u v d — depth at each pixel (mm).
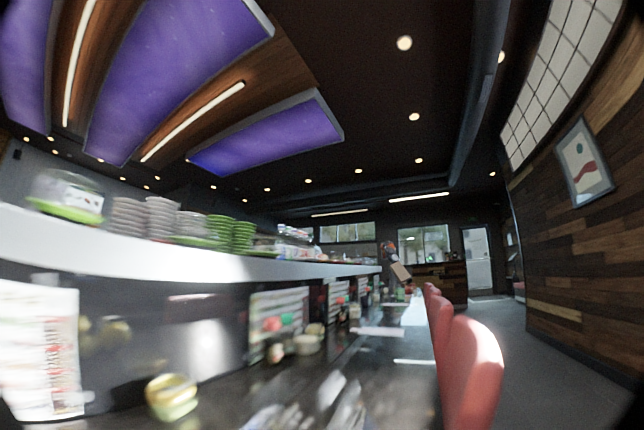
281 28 1441
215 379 378
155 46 1193
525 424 497
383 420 262
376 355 569
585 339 735
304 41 1587
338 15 1339
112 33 1103
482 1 843
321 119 2277
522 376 926
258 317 548
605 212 697
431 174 4114
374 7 1246
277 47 1625
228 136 2555
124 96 1618
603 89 533
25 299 111
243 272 519
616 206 595
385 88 2096
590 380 484
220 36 1243
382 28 1420
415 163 3713
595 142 707
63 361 132
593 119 690
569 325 969
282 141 2708
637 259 407
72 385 131
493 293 4429
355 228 7015
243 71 1867
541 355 1080
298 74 1946
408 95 2157
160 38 1139
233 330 468
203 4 973
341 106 2426
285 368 482
